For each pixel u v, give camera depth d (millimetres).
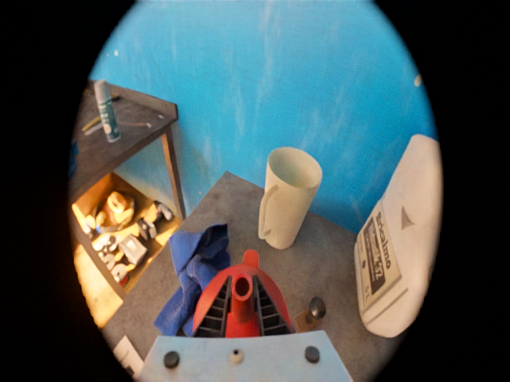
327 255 391
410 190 240
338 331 289
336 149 561
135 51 727
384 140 479
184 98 738
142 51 711
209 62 609
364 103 462
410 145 259
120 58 791
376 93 435
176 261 317
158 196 1286
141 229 996
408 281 209
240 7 480
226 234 374
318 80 490
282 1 430
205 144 812
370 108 460
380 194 558
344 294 335
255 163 735
